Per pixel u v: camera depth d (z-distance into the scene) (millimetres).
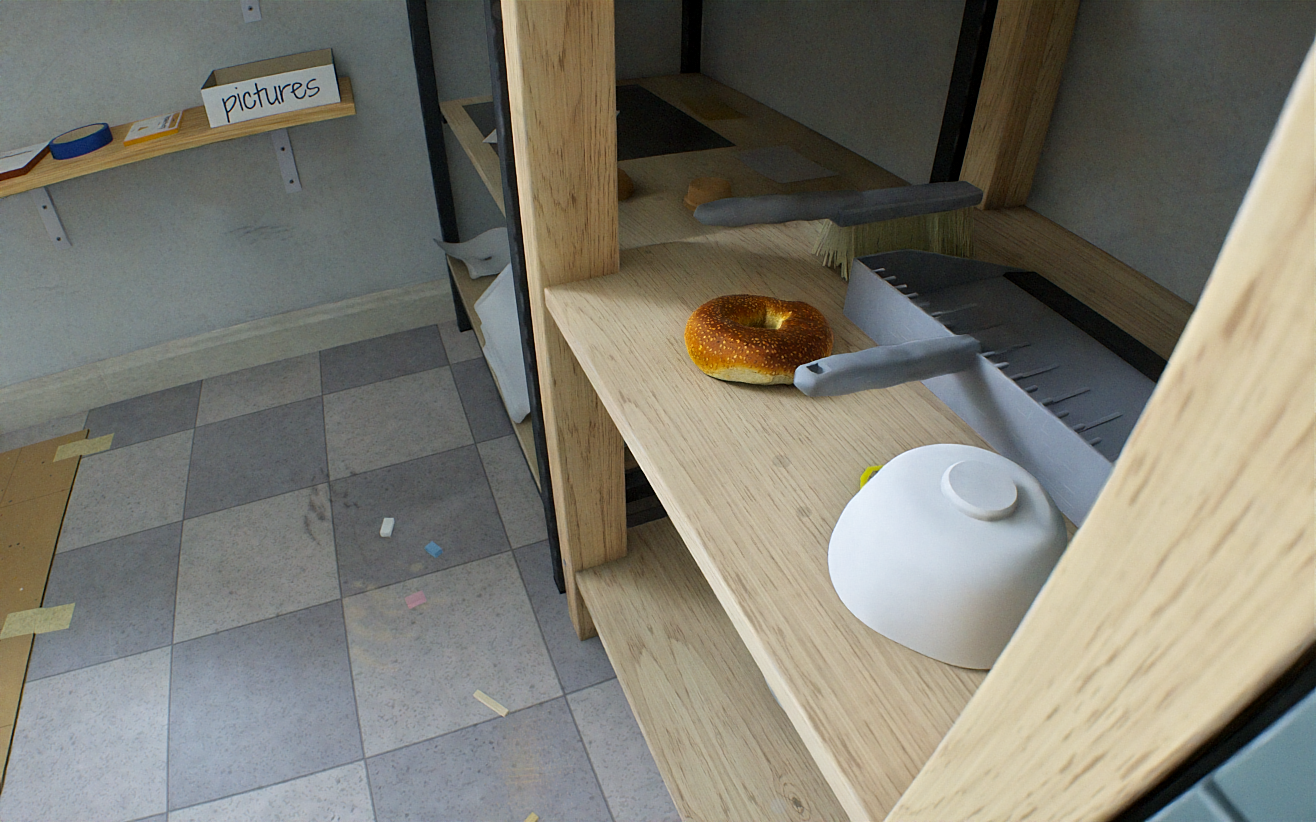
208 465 1143
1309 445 84
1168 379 105
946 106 740
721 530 373
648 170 883
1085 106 644
